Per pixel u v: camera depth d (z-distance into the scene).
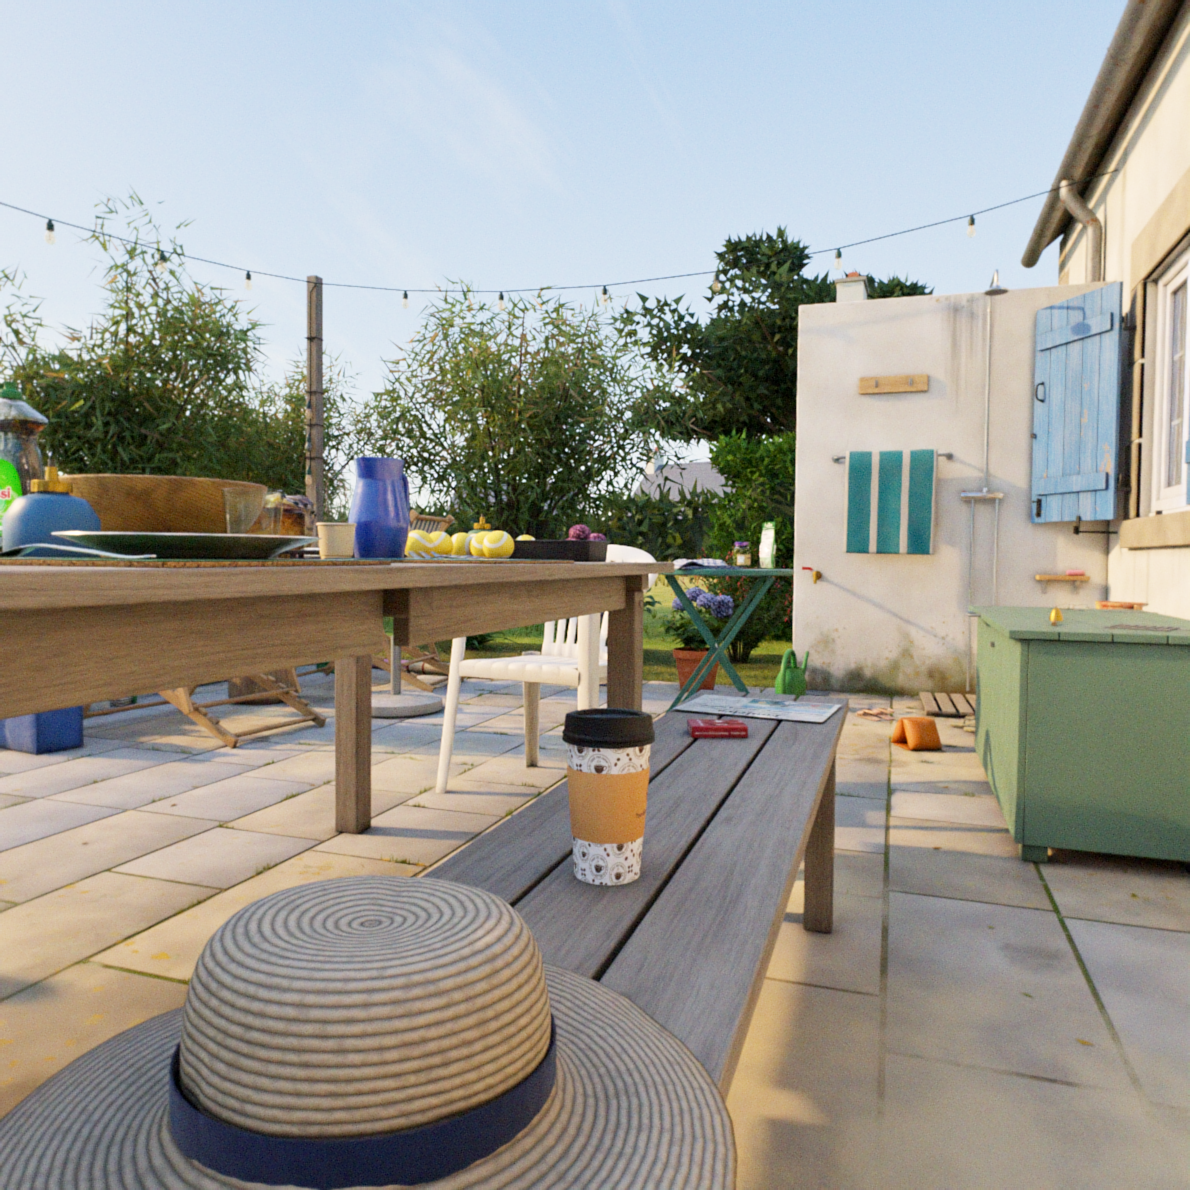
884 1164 1.098
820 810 1.771
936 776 3.073
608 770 0.799
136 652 0.746
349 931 0.448
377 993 0.392
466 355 9.206
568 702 4.551
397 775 3.008
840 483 5.000
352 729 2.363
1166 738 2.084
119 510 1.152
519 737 3.660
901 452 4.804
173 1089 0.413
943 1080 1.278
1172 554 3.521
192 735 3.631
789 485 8.207
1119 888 2.037
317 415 5.952
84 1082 0.479
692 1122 0.456
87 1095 0.467
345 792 2.375
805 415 5.050
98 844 2.268
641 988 0.619
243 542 0.830
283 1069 0.382
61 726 3.325
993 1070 1.303
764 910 0.759
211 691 4.803
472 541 1.987
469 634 1.331
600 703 4.530
